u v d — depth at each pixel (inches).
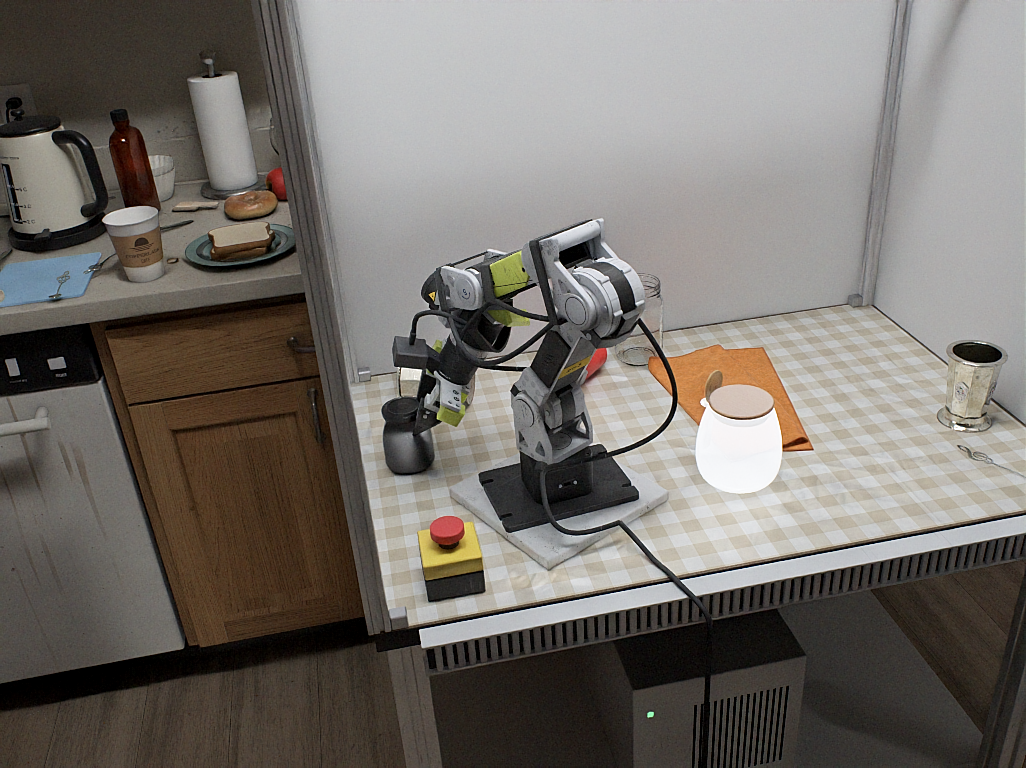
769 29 57.90
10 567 72.90
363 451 55.79
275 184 77.49
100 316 64.07
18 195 70.90
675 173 61.09
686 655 55.32
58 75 79.46
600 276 40.73
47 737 78.38
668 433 55.37
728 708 55.50
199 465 71.96
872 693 65.24
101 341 66.61
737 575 44.88
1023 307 52.48
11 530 71.45
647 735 55.27
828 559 45.43
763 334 65.07
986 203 54.19
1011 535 46.10
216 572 76.98
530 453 48.22
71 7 77.33
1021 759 57.82
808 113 60.93
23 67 78.66
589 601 44.02
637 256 63.32
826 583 45.23
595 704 65.46
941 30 55.76
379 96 55.31
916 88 58.98
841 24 58.62
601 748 62.79
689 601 44.21
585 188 60.39
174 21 79.31
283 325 67.91
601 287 40.41
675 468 52.36
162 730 78.24
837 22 58.51
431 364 50.61
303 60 52.85
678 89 58.55
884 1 58.47
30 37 77.75
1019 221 51.75
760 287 66.27
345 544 77.85
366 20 53.25
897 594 86.26
